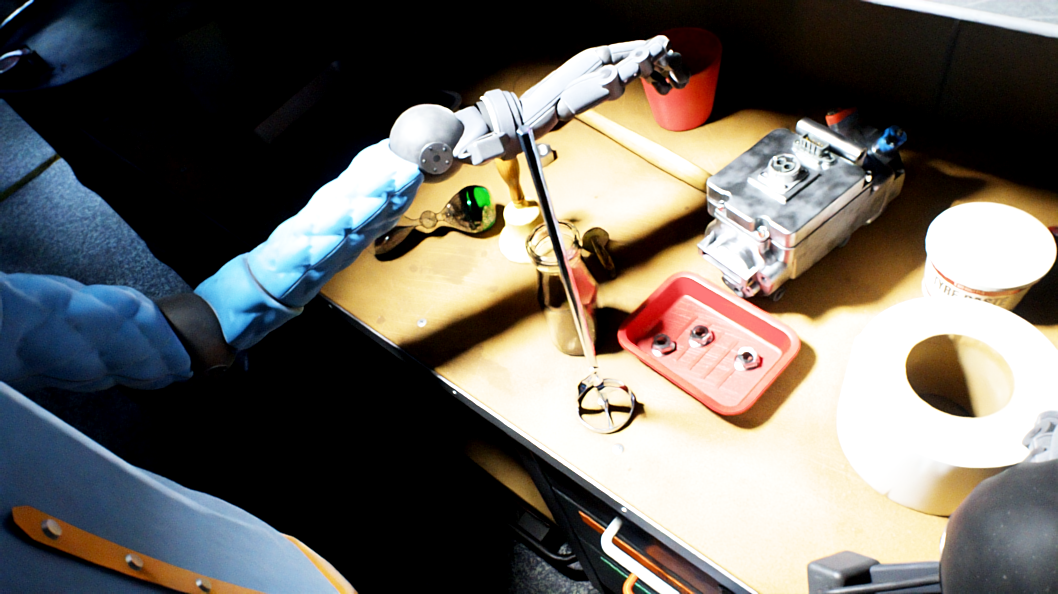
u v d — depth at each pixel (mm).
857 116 736
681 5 976
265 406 1947
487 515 1618
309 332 1636
